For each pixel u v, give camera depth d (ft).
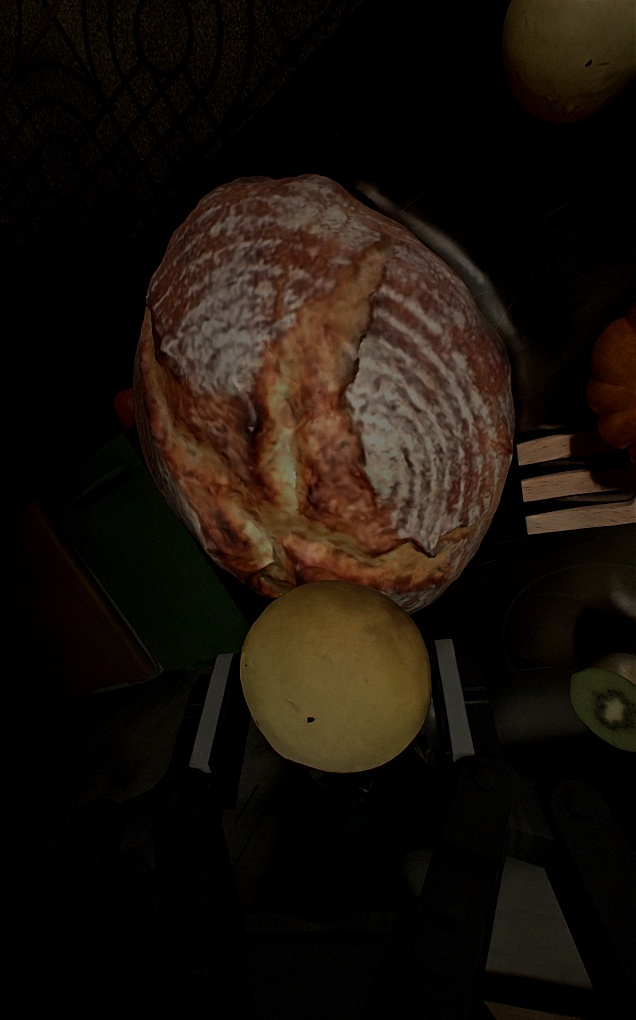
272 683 0.468
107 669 3.220
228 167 0.978
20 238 4.573
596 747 1.178
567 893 0.387
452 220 0.868
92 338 1.274
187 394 0.783
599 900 0.329
